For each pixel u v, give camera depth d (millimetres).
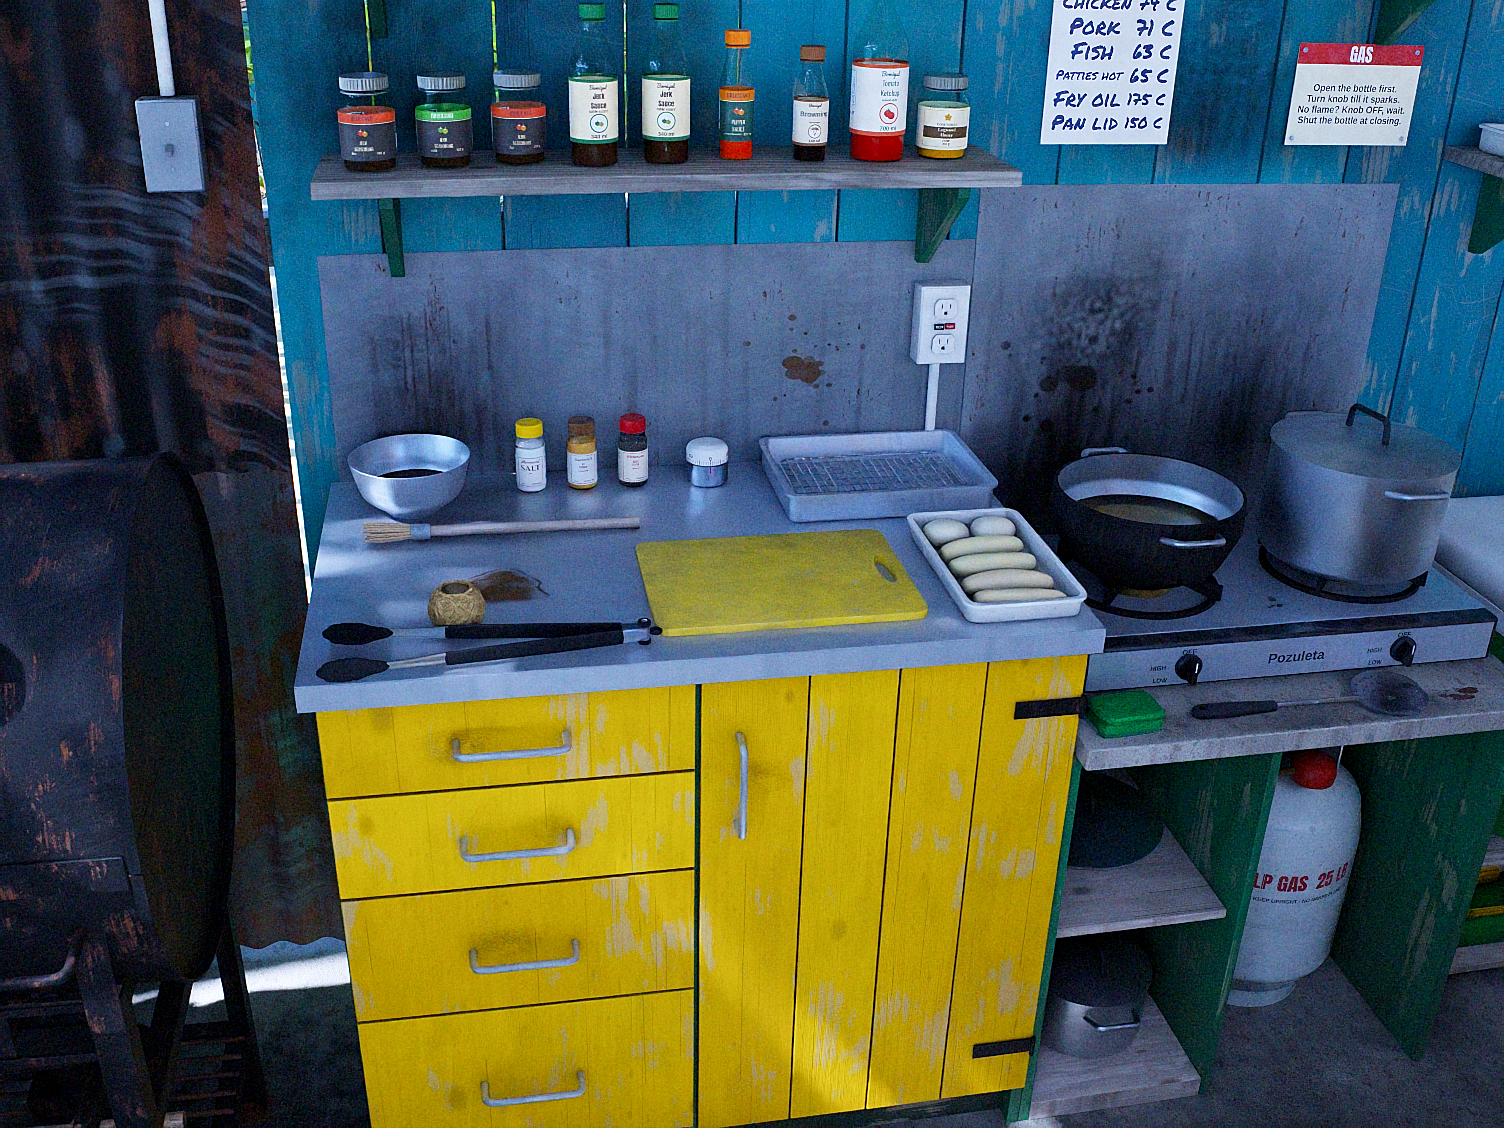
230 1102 1992
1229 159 2200
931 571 1932
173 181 1900
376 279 2042
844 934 1962
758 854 1877
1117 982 2265
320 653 1700
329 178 1805
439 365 2112
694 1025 2008
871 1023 2043
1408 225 2303
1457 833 2194
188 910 1605
